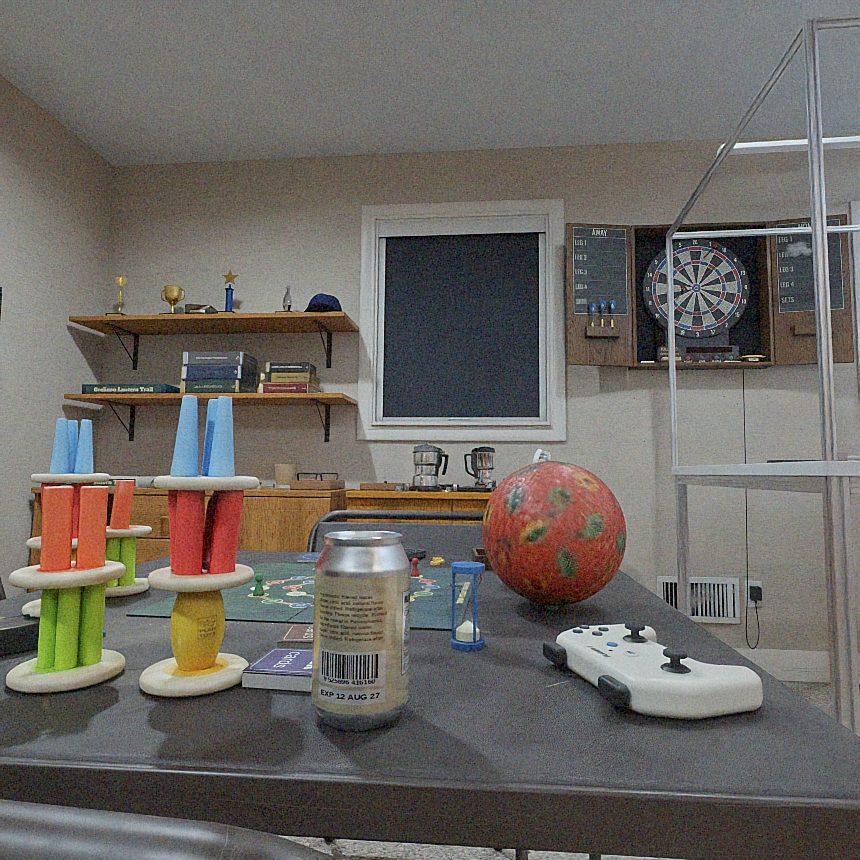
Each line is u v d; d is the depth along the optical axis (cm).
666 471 261.0
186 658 44.2
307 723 38.1
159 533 236.3
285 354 283.0
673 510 259.3
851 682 111.9
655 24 202.6
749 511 256.1
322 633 37.6
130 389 261.3
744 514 256.2
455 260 281.7
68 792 32.9
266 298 286.4
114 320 263.0
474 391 275.4
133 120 261.2
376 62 222.7
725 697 39.4
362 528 129.1
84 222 279.2
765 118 255.3
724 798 30.4
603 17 199.7
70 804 32.8
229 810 32.1
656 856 30.3
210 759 33.3
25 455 244.2
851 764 33.3
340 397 249.2
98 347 289.3
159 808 32.4
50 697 42.0
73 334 272.0
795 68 223.8
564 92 239.2
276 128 266.3
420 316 281.0
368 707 36.5
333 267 284.3
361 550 37.8
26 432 244.7
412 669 48.7
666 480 260.7
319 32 207.8
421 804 31.4
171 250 293.4
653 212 271.3
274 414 281.0
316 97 243.9
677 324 262.0
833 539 114.3
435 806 31.3
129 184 298.8
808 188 265.3
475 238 281.6
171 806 32.4
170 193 296.1
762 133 266.5
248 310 286.7
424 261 283.1
